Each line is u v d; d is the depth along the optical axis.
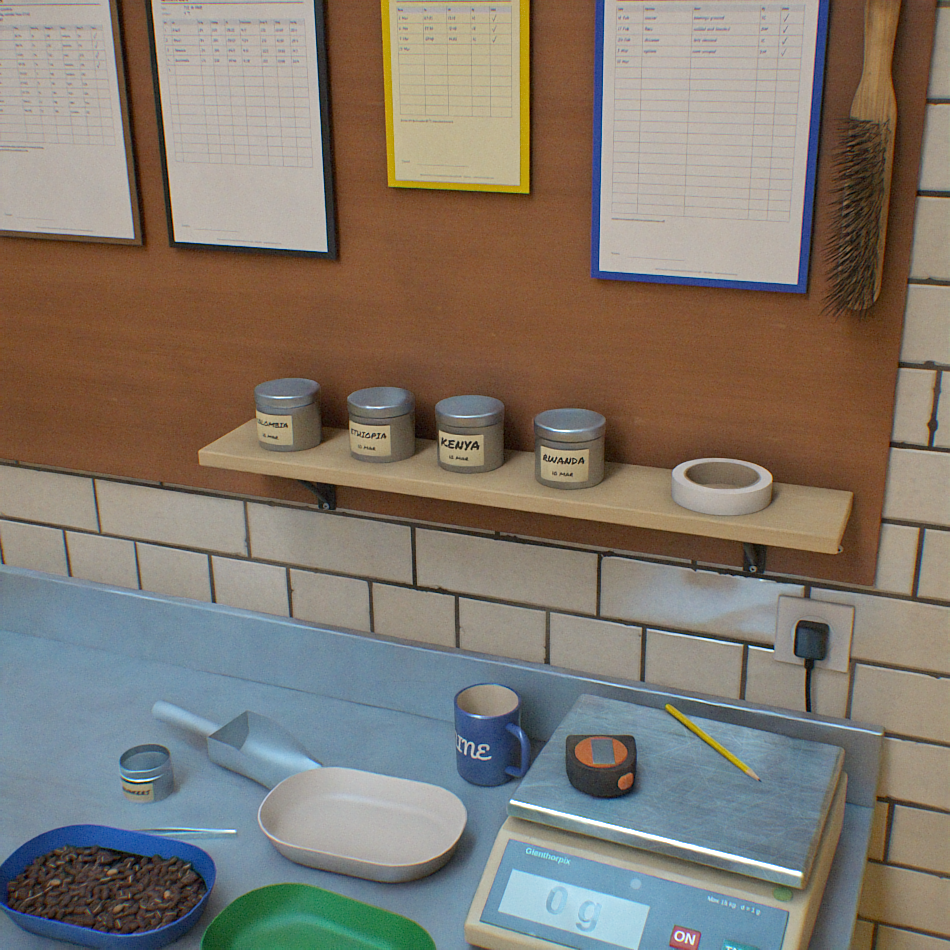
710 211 1.326
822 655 1.447
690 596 1.520
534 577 1.591
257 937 1.281
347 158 1.470
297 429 1.511
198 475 1.708
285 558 1.725
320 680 1.706
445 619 1.662
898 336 1.310
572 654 1.608
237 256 1.569
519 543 1.582
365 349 1.547
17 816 1.477
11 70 1.585
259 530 1.725
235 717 1.580
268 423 1.510
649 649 1.565
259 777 1.511
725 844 1.230
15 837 1.441
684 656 1.550
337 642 1.673
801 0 1.225
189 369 1.654
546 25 1.335
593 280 1.411
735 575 1.489
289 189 1.498
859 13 1.221
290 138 1.475
